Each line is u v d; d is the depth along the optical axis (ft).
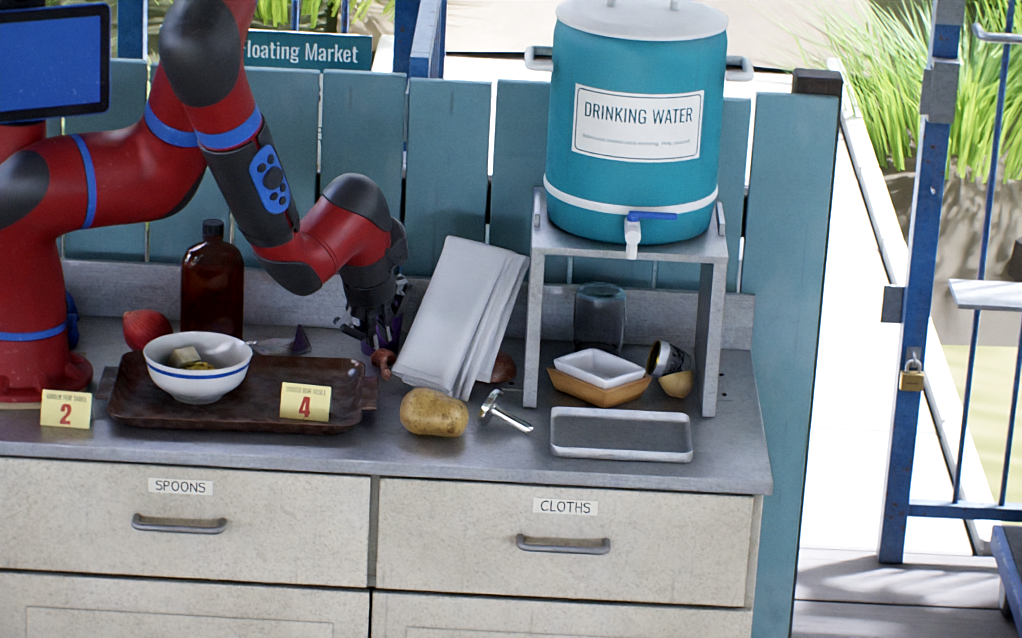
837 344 22.696
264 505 13.124
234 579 13.260
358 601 13.289
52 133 14.459
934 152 17.895
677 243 13.530
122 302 14.551
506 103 14.367
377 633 13.347
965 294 17.969
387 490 13.088
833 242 25.079
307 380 13.873
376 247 13.163
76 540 13.203
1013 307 17.814
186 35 11.878
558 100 13.426
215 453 13.032
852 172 27.028
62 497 13.127
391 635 13.349
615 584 13.238
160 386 13.462
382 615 13.313
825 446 20.731
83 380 13.553
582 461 13.147
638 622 13.305
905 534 18.825
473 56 30.212
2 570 13.292
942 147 17.882
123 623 13.339
